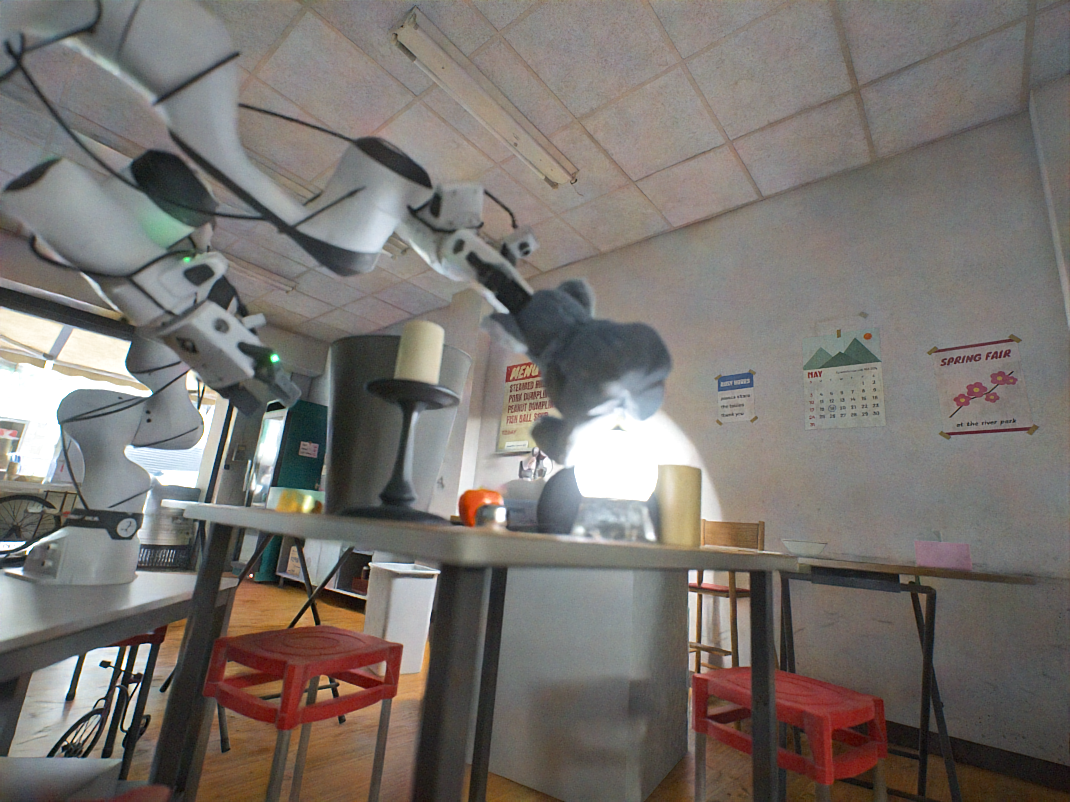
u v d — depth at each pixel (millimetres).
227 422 6090
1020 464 2142
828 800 890
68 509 5441
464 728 364
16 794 844
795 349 2850
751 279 3121
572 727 1506
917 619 1653
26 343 6562
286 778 1459
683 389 3235
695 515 822
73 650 707
